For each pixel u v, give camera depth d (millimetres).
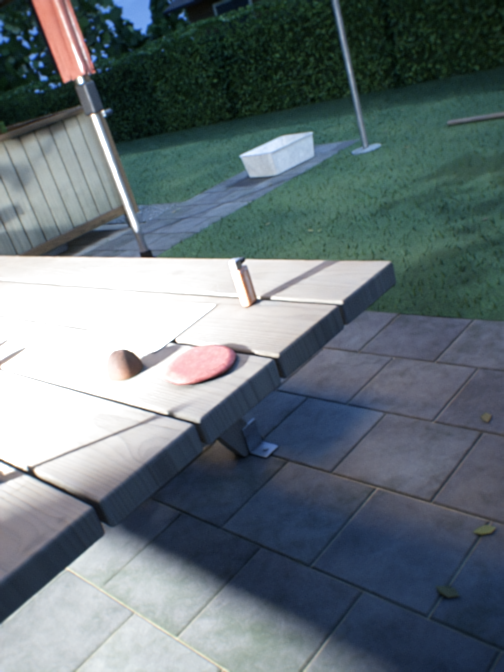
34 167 4686
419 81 7714
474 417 1833
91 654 1484
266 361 839
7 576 609
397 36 7611
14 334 1242
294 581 1495
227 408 788
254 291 1022
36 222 4737
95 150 5019
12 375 1055
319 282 1025
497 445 1703
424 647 1255
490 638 1232
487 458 1671
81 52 2693
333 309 922
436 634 1272
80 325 1180
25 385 1002
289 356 862
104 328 1118
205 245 4102
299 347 875
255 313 989
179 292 1187
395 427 1898
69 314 1252
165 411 804
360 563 1487
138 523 1851
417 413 1929
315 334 896
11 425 891
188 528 1768
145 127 11307
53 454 785
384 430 1901
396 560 1464
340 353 2392
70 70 2685
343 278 1010
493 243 2875
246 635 1401
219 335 955
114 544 1800
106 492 681
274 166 5383
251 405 817
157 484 722
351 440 1905
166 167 7568
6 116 14140
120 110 11520
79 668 1462
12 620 1651
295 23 8396
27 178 4657
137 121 11421
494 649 1211
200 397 805
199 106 10141
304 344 881
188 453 750
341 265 1062
